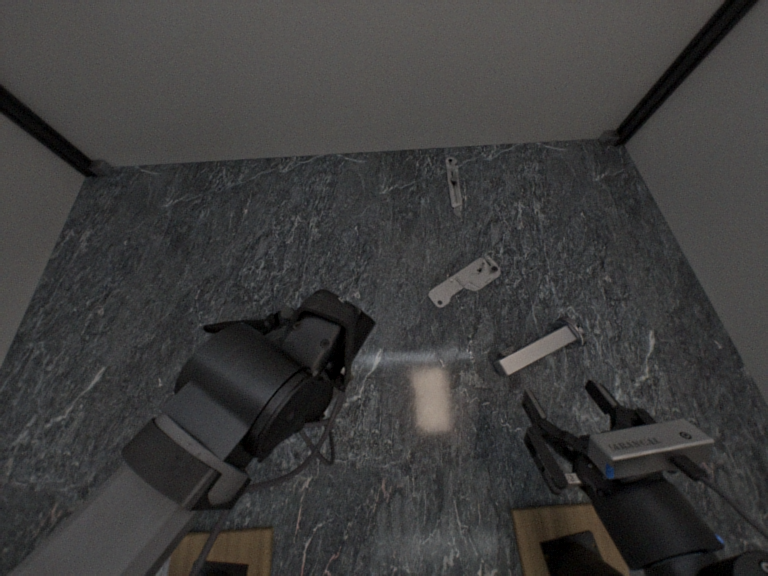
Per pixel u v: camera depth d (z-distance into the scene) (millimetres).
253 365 153
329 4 456
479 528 426
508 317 552
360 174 699
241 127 643
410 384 507
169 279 594
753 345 498
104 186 696
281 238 630
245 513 437
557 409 487
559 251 607
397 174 698
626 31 518
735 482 443
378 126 663
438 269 595
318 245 622
